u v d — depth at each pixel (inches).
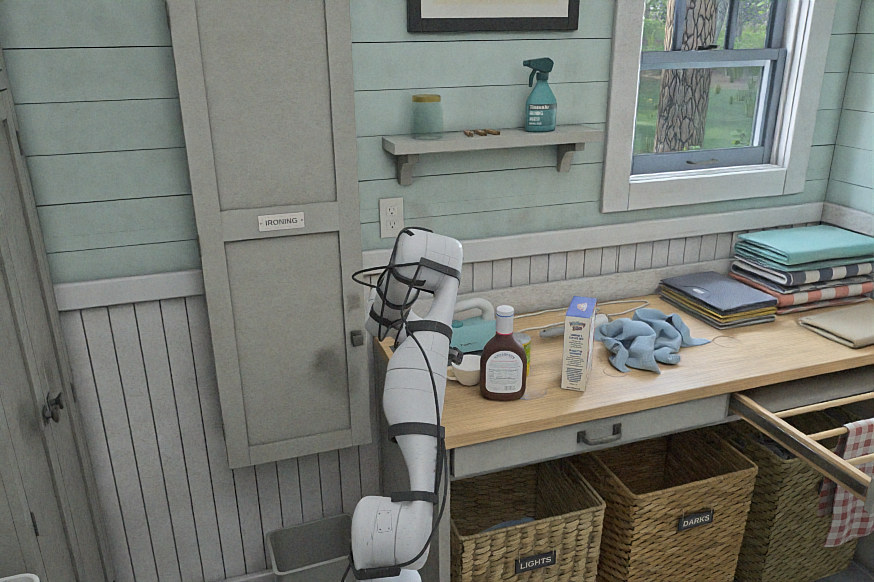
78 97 66.00
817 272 86.66
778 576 91.55
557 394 69.38
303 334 73.34
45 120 65.74
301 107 65.76
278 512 87.95
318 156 67.77
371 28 72.42
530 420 64.96
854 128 94.06
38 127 65.75
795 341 80.31
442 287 43.81
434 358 41.26
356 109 74.64
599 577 88.62
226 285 68.71
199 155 63.97
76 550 65.56
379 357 83.00
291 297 71.59
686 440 94.58
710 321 85.06
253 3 61.57
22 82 64.17
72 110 66.18
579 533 76.69
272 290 70.70
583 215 87.97
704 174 91.82
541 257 88.02
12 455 50.37
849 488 61.30
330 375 75.92
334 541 89.76
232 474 84.19
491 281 86.89
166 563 85.25
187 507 83.67
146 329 75.17
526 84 80.18
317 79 65.39
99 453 78.01
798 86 91.50
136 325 74.74
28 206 64.26
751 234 92.60
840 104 95.25
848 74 93.92
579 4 77.83
